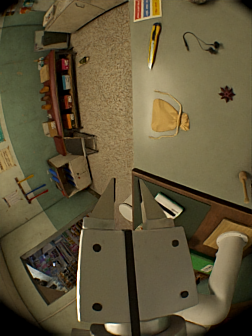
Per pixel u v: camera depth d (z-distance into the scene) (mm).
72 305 714
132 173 494
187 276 59
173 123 311
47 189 2106
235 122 213
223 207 301
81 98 1721
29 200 1780
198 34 168
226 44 144
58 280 2349
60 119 1591
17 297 474
